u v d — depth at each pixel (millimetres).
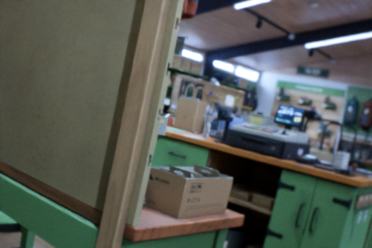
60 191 1195
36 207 1221
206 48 8989
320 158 3948
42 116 1290
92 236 1050
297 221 2310
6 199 1333
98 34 1160
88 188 1115
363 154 8361
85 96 1166
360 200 2215
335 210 2198
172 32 985
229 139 2809
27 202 1254
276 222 2438
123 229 1006
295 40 7811
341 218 2166
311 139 6715
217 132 3421
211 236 1273
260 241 3066
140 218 1077
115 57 1104
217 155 2898
